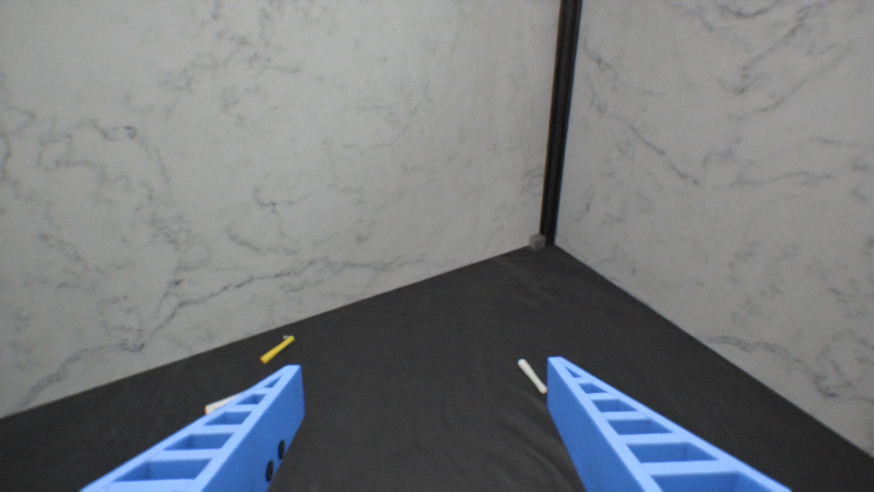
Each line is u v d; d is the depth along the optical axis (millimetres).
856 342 585
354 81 727
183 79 618
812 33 538
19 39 526
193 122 647
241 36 627
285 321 872
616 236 911
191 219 706
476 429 660
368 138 783
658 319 852
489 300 918
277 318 861
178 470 85
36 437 674
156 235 693
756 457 609
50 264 644
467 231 987
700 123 691
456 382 737
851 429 618
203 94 638
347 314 895
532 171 997
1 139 558
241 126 679
